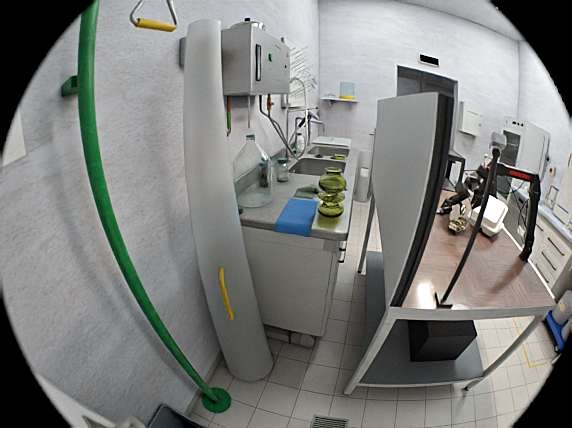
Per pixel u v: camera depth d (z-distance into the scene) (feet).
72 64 0.799
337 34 8.012
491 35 4.968
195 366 3.225
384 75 8.484
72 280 1.235
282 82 3.481
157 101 1.917
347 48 8.289
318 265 3.375
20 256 0.721
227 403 3.243
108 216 1.321
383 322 2.252
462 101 7.489
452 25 5.708
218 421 2.891
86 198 1.360
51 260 1.023
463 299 1.977
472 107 7.255
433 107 1.188
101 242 1.579
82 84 0.801
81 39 0.616
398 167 2.372
